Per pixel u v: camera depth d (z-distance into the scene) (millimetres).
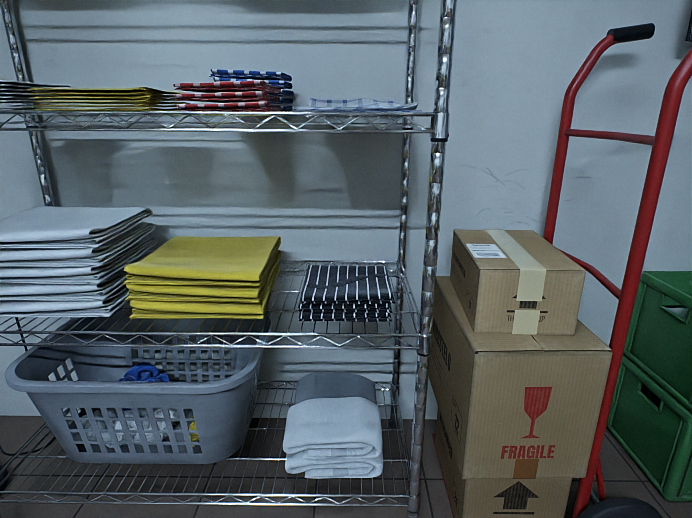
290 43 1084
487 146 1162
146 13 1065
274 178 1193
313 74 1107
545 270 832
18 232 854
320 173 1188
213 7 1060
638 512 898
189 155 1175
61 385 914
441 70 684
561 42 1079
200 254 1006
